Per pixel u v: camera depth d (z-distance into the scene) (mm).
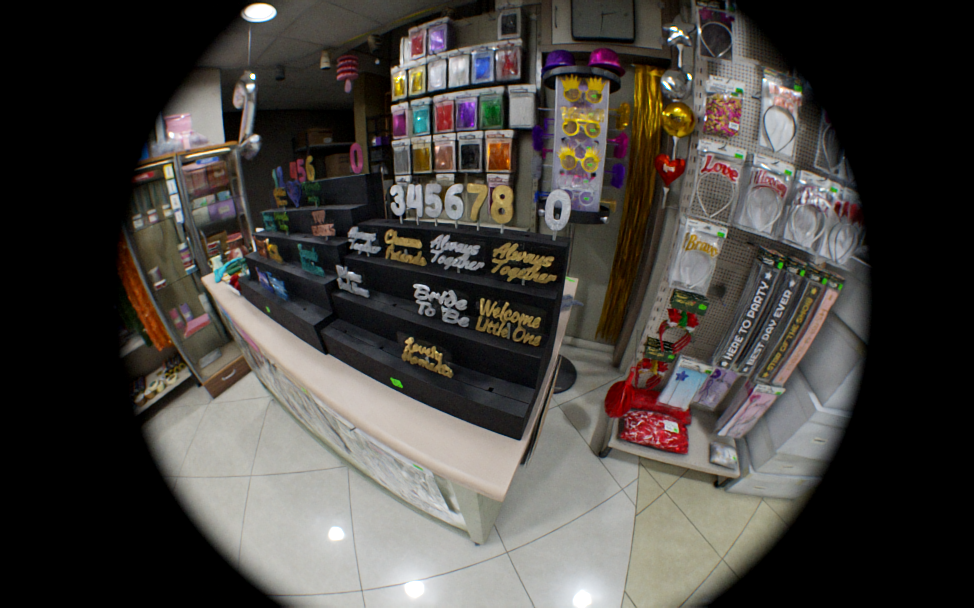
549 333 350
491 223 1619
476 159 1338
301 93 2213
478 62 1054
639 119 1019
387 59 2239
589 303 1680
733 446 816
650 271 1281
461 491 366
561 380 1533
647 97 947
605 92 768
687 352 999
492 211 372
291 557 527
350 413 352
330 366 438
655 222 1161
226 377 1213
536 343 328
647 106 970
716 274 813
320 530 672
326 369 429
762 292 574
